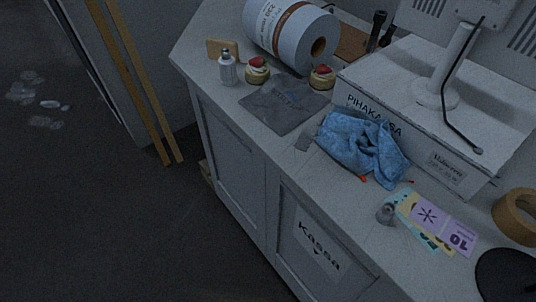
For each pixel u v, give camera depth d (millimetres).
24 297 1412
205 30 1070
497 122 618
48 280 1465
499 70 559
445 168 606
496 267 513
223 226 1675
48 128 2160
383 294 632
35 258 1536
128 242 1602
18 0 3594
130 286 1454
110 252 1564
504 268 511
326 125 745
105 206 1745
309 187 630
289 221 925
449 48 580
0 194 1785
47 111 2280
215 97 821
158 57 1709
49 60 2741
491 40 546
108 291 1437
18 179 1860
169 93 1915
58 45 2917
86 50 1504
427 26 628
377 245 548
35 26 3166
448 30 598
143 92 1787
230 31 1067
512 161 687
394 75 723
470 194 588
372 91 679
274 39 830
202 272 1506
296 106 795
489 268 512
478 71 742
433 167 630
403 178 648
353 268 717
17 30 3105
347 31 1075
